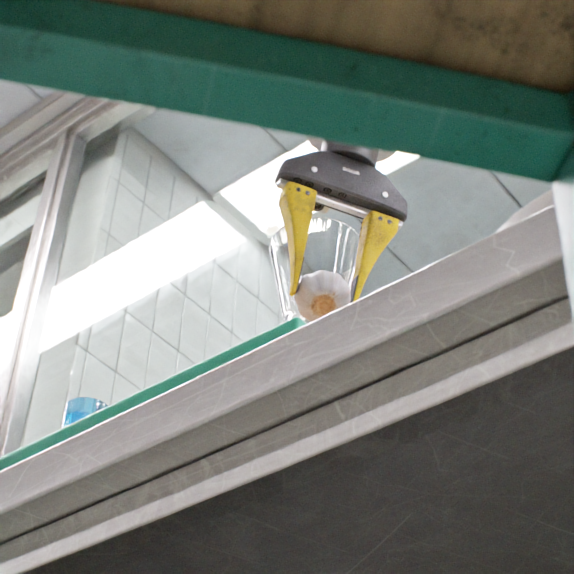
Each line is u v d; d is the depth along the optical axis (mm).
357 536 1050
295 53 578
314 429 900
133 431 985
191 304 3521
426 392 845
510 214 3850
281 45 580
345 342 875
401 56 595
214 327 3567
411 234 3937
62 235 3258
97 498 1022
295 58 576
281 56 575
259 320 3782
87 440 1021
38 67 564
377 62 587
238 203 3854
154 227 3529
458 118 577
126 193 3485
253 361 933
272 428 935
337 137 589
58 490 1016
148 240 3478
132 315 3276
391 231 1146
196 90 571
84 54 558
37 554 1040
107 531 994
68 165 3406
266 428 935
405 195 3810
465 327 838
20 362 2940
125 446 980
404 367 873
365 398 883
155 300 3387
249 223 3907
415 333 844
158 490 980
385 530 1041
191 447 959
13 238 3615
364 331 868
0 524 1063
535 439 933
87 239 3328
